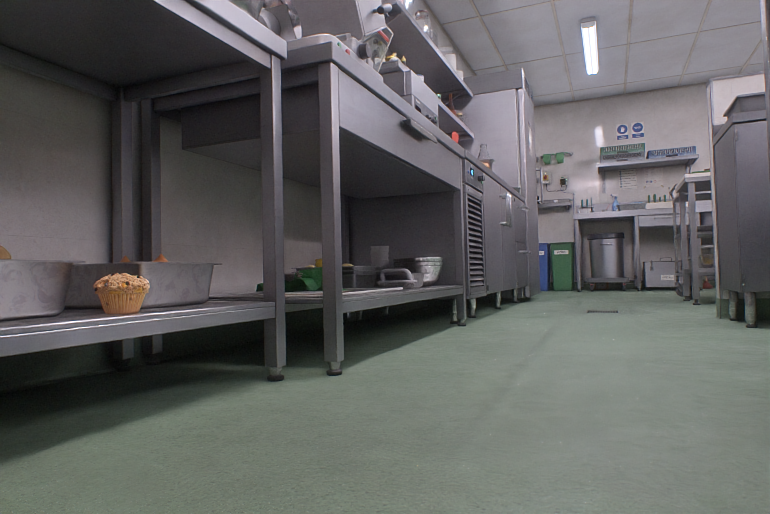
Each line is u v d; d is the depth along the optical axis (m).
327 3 1.695
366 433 0.884
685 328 2.287
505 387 1.209
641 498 0.608
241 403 1.117
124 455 0.802
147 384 1.347
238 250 2.128
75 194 1.486
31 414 1.068
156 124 1.688
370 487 0.658
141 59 1.383
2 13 1.130
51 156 1.426
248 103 1.574
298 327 2.507
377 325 2.769
